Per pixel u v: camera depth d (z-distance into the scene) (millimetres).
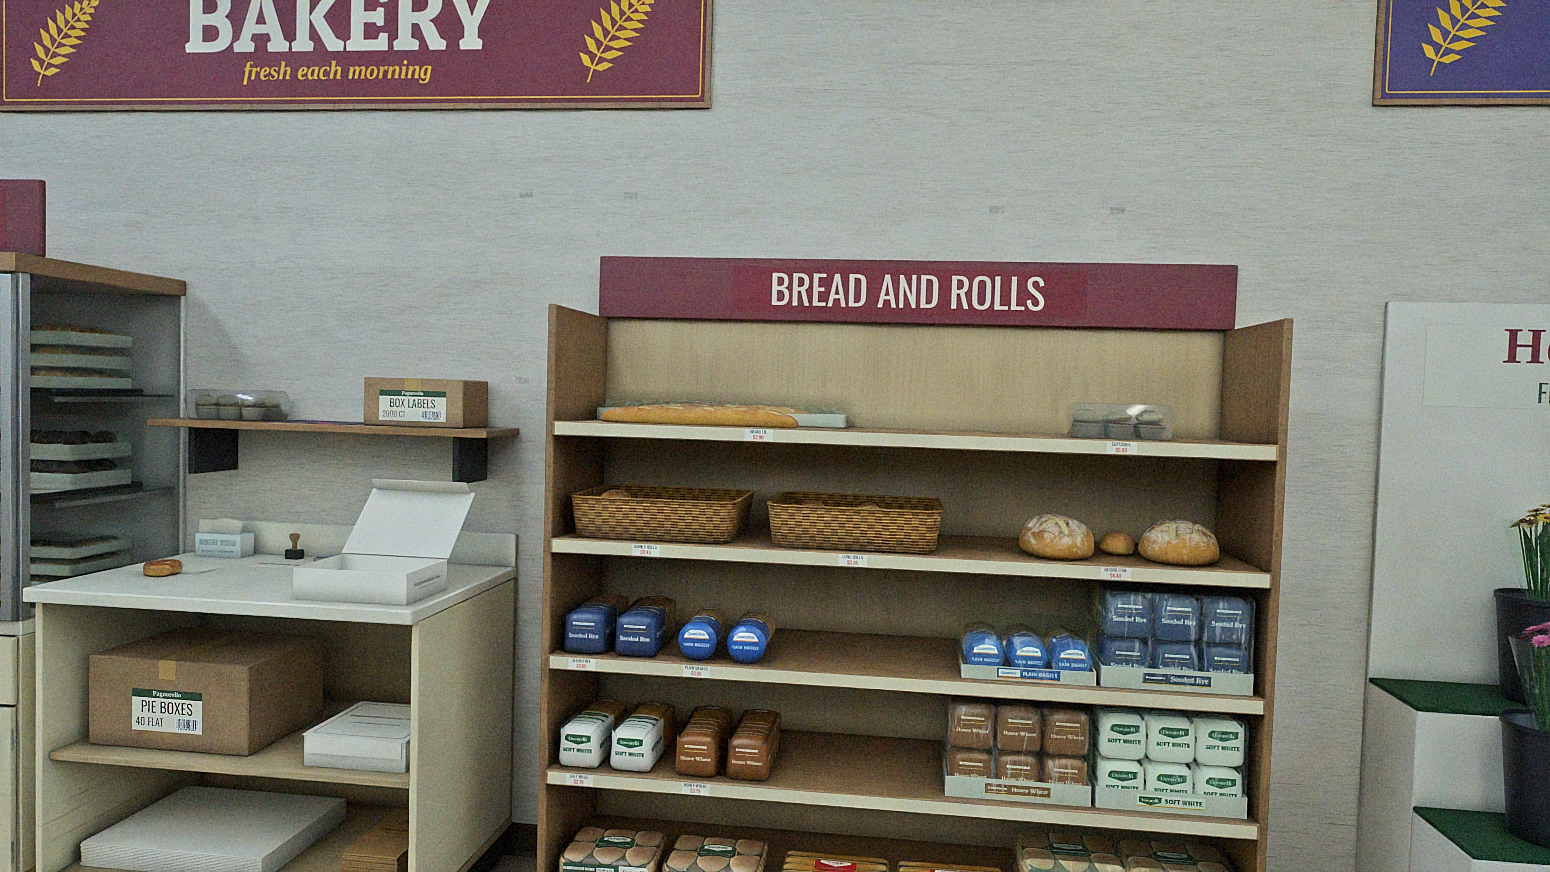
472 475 2962
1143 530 2822
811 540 2531
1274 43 2754
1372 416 2759
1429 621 2738
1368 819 2733
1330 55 2737
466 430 2820
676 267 2933
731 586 2971
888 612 2917
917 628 2909
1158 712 2495
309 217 3111
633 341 2979
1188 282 2762
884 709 2929
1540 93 2666
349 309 3106
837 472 2920
